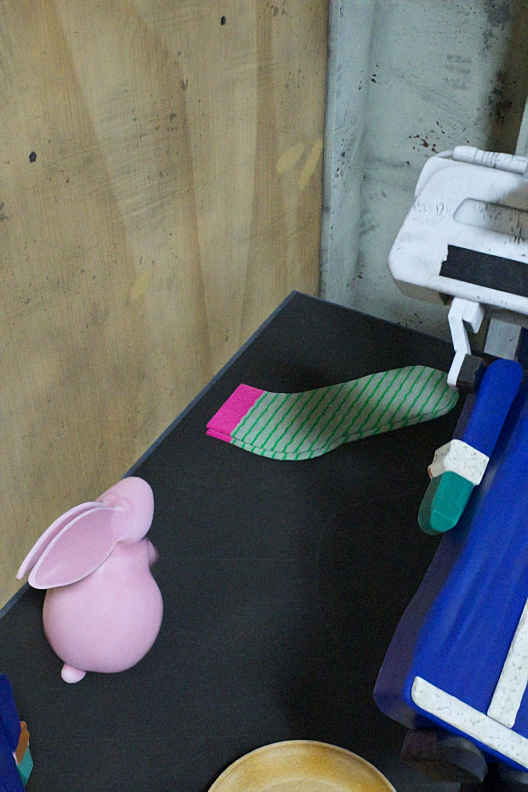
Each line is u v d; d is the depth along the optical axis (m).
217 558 0.921
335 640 0.858
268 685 0.827
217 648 0.853
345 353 1.125
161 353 1.121
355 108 1.328
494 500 0.536
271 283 1.314
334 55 1.230
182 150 1.022
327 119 1.288
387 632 0.863
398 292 1.519
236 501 0.970
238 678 0.832
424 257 0.588
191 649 0.852
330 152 1.314
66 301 0.933
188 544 0.933
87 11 0.827
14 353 0.891
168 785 0.766
